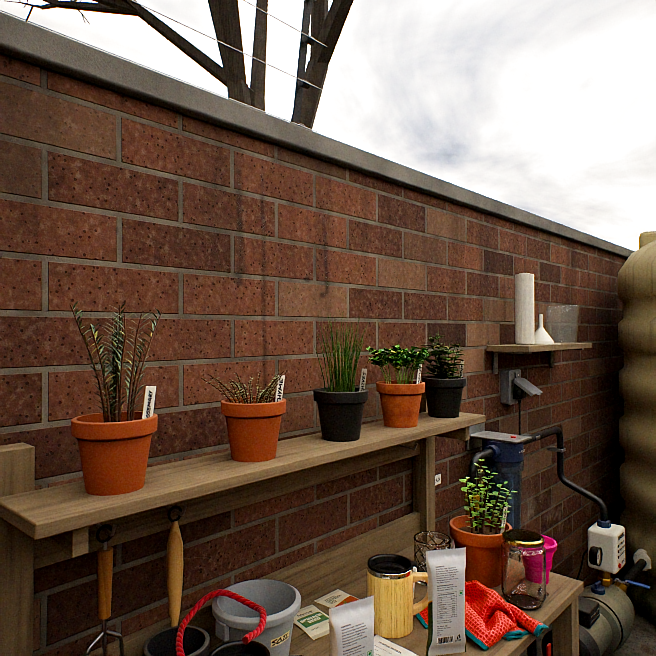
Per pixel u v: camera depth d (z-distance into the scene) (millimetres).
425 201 1610
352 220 1368
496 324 1937
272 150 1177
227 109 1066
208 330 1055
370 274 1420
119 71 908
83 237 882
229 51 3625
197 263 1038
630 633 1913
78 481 819
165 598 986
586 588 1985
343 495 1338
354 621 792
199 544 1038
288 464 931
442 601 974
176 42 4297
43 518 658
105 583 839
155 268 974
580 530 2534
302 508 1236
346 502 1346
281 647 937
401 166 1488
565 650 1263
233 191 1100
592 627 1778
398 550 1448
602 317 2789
